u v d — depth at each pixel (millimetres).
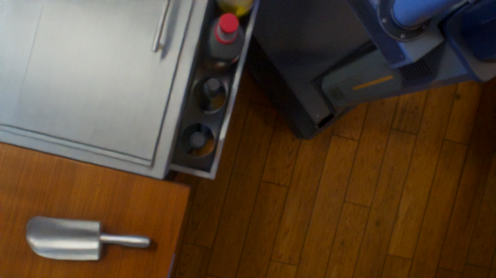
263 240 1655
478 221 1765
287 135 1654
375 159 1702
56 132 775
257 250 1653
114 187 801
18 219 781
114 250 804
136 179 806
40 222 777
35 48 766
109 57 782
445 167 1740
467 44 683
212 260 1632
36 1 770
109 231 802
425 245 1739
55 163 787
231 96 968
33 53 766
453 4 553
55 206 789
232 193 1634
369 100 1161
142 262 811
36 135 765
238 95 1626
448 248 1752
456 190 1749
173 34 795
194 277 1626
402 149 1715
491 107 1757
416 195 1728
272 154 1649
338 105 1367
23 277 786
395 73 909
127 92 788
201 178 1618
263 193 1649
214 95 799
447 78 763
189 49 811
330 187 1682
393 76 925
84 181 794
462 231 1758
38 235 784
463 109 1742
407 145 1717
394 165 1712
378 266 1717
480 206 1764
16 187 779
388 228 1717
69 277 796
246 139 1635
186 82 812
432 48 689
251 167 1641
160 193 812
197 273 1627
